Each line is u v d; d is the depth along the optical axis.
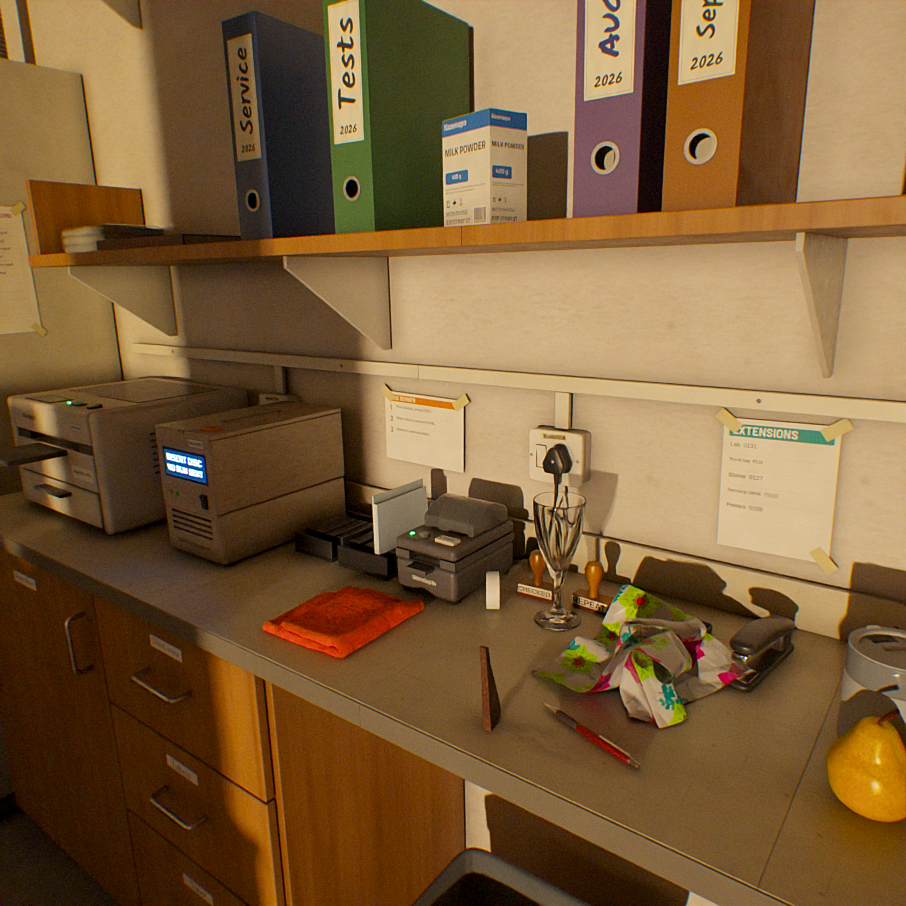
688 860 0.614
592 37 0.746
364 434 1.463
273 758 1.063
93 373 1.924
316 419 1.359
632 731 0.784
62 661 1.433
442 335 1.287
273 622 1.025
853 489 0.933
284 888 1.126
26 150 1.723
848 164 0.861
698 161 0.708
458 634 1.003
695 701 0.836
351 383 1.454
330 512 1.423
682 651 0.816
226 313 1.654
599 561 1.169
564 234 0.797
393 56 0.970
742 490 1.011
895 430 0.890
